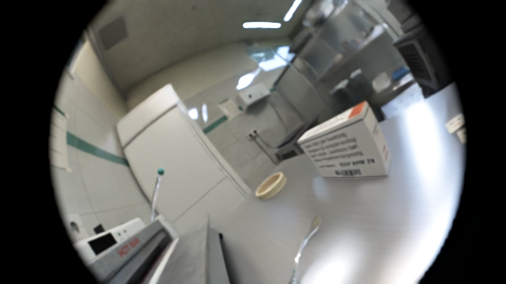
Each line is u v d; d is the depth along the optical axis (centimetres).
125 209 34.3
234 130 164.2
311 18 71.2
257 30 214.7
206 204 75.2
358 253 5.8
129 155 61.9
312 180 23.6
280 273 9.3
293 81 174.2
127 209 35.8
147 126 72.2
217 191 80.1
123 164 55.1
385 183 8.9
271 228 19.1
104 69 48.4
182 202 69.9
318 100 164.4
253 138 163.9
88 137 23.8
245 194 85.9
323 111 169.3
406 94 24.4
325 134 14.5
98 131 35.0
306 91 169.7
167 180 69.9
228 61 193.6
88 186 15.8
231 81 183.3
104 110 47.5
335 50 100.6
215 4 101.0
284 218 19.4
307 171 28.7
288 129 194.0
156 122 75.7
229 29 170.8
